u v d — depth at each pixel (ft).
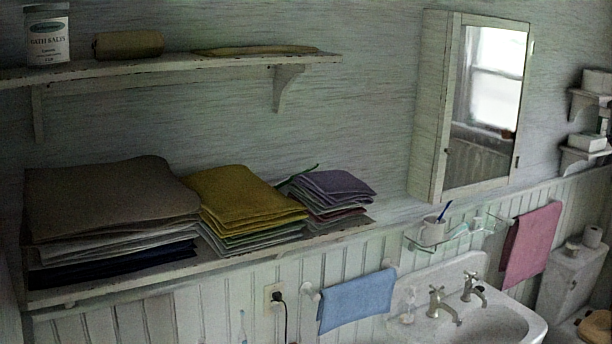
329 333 5.543
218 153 4.097
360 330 5.824
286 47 3.704
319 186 3.517
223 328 4.704
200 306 4.474
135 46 3.066
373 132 4.916
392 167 5.221
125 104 3.540
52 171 3.155
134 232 2.765
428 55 4.786
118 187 3.009
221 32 3.744
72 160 3.457
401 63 4.810
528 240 6.762
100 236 2.669
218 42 3.761
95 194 2.878
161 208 2.815
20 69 2.890
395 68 4.791
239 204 3.356
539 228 6.843
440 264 6.120
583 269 7.551
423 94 4.954
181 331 4.453
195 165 4.022
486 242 6.680
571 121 6.944
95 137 3.498
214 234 3.202
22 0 2.864
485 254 6.571
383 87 4.791
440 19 4.545
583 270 7.569
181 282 4.217
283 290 4.917
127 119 3.587
